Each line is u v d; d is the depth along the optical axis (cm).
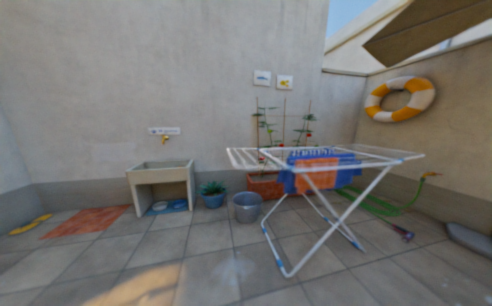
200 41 141.0
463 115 122.1
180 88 146.4
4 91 116.6
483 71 112.1
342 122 205.7
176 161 159.6
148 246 106.0
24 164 130.0
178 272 87.9
